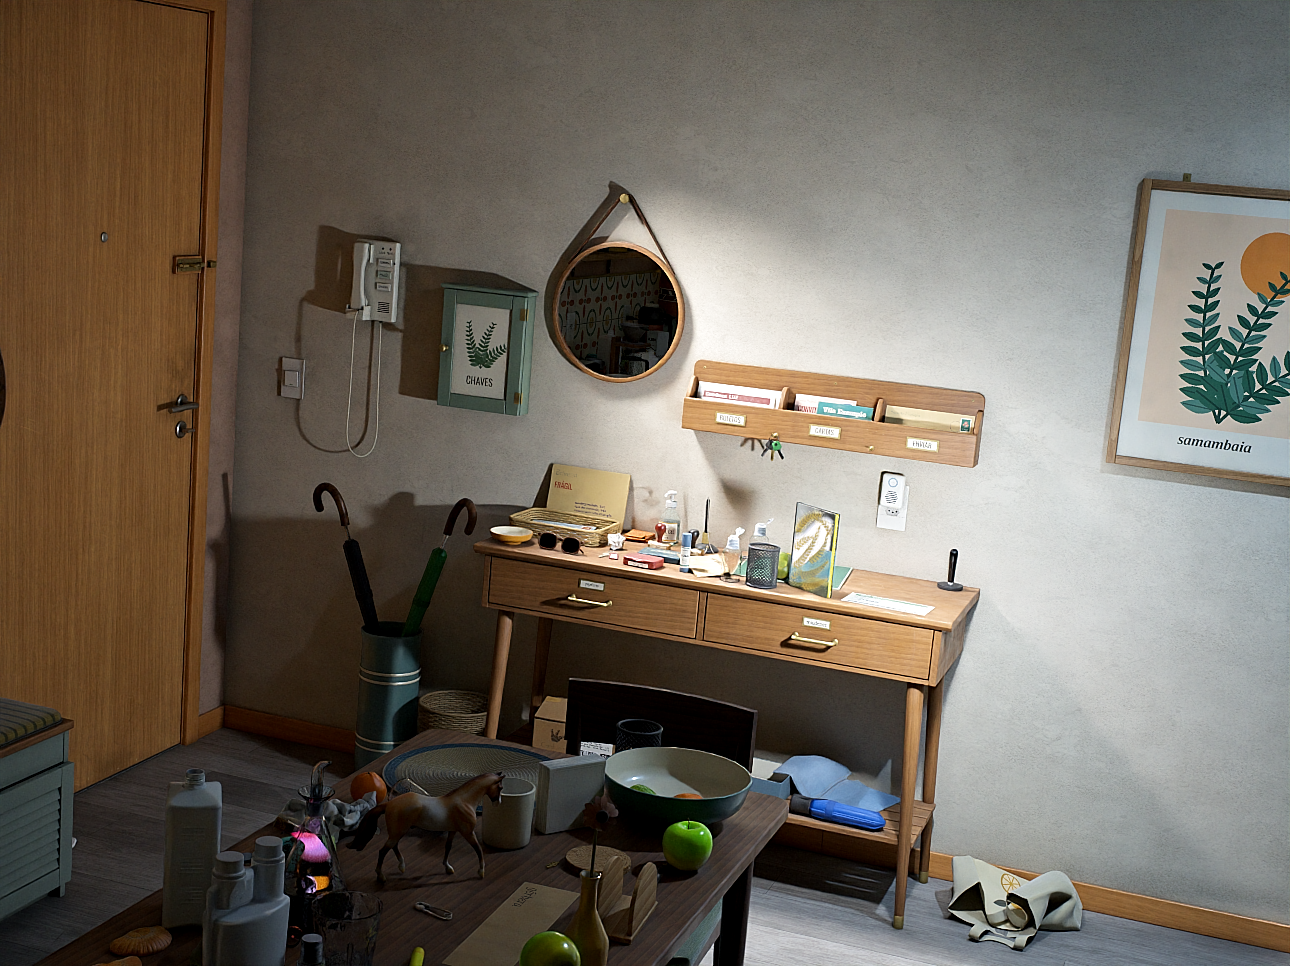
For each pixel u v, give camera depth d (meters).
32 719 3.986
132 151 4.616
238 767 5.087
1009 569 4.537
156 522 4.952
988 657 4.589
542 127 4.796
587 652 4.975
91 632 4.740
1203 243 4.253
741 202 4.638
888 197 4.506
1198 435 4.320
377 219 5.004
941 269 4.487
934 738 4.589
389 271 4.985
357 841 2.574
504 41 4.798
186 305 4.942
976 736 4.629
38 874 4.034
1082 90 4.309
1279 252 4.198
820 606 4.283
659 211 4.718
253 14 5.044
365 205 5.010
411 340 5.022
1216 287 4.257
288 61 5.027
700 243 4.692
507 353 4.855
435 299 4.978
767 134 4.589
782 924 4.341
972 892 4.499
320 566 5.229
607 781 2.864
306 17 4.989
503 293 4.823
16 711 4.021
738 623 4.383
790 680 4.782
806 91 4.538
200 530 5.137
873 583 4.518
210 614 5.278
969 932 4.329
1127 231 4.320
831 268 4.582
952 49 4.400
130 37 4.542
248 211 5.141
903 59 4.444
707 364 4.721
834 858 4.790
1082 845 4.575
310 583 5.249
